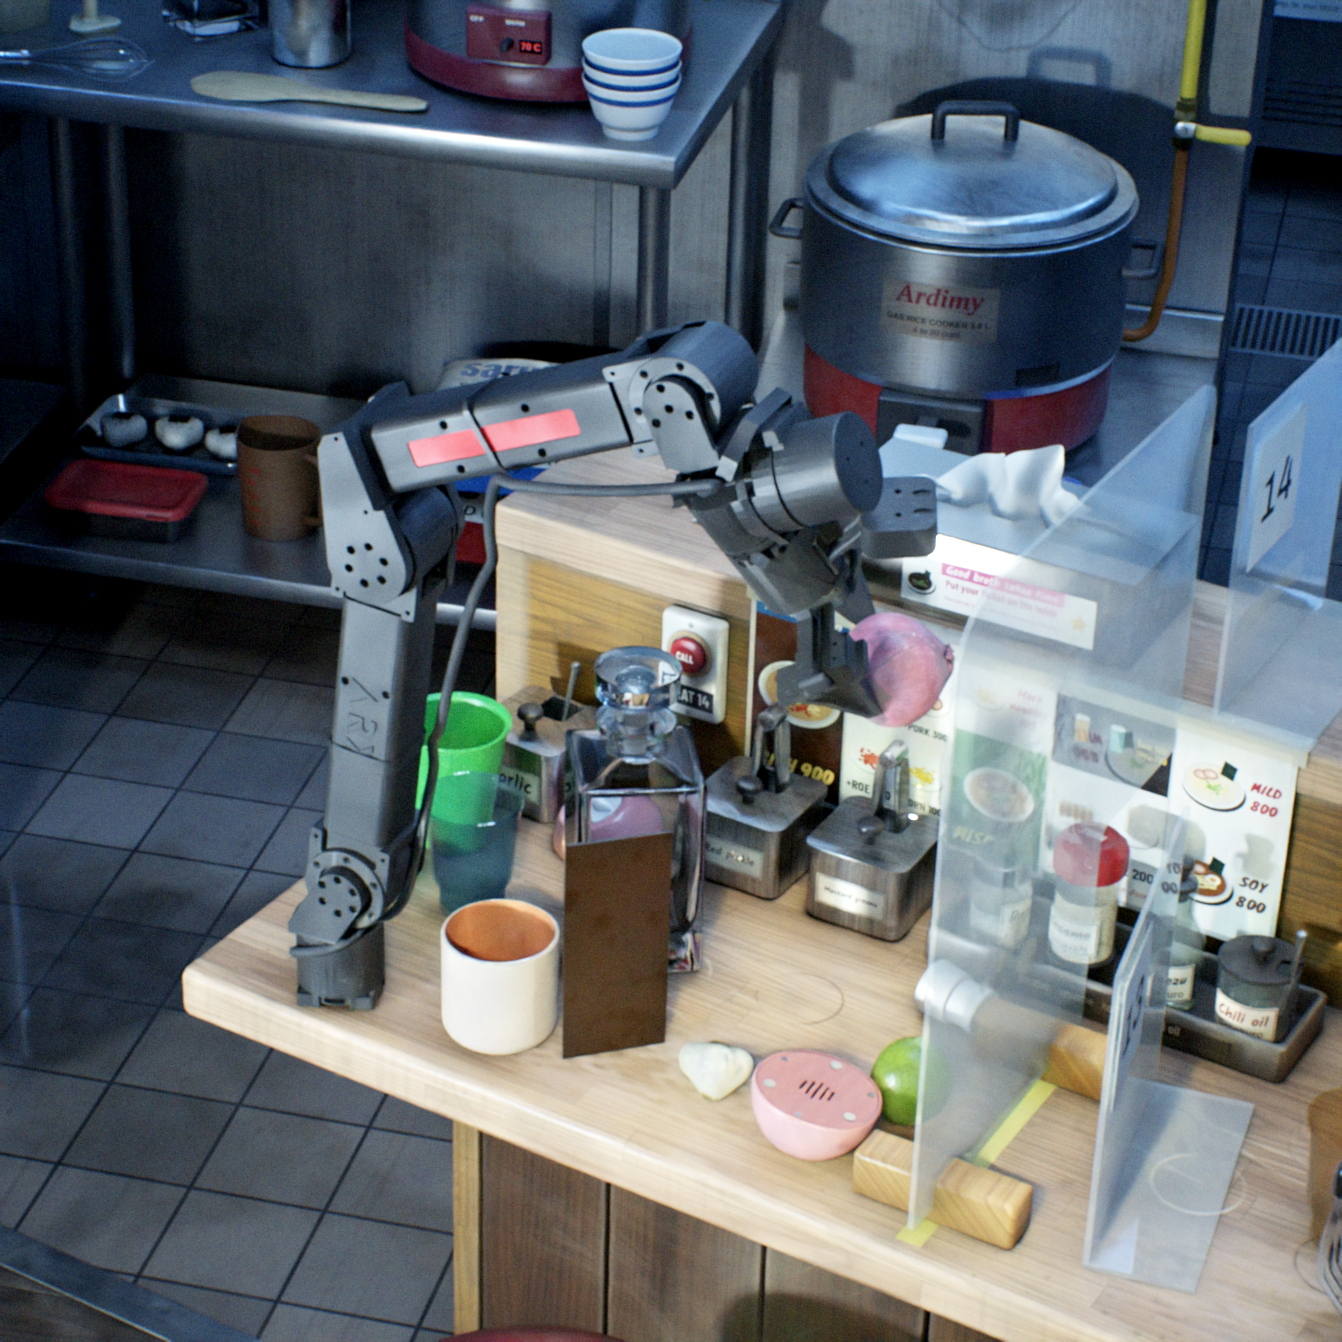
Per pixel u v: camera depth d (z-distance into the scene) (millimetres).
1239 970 2292
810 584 2066
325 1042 2326
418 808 2497
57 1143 3638
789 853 2465
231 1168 3610
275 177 4720
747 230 4520
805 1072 2215
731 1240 2699
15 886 4069
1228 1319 2081
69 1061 3767
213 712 4441
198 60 4145
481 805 2486
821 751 2509
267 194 4736
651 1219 2737
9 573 4758
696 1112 2247
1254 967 2296
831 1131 2165
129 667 4538
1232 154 4382
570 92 4019
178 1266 3468
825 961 2406
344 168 4688
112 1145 3638
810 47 4445
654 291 4026
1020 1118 2252
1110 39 4345
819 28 4430
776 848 2447
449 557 2179
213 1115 3690
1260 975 2288
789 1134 2171
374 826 2249
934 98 4439
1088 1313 2082
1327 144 6054
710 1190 2191
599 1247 2783
